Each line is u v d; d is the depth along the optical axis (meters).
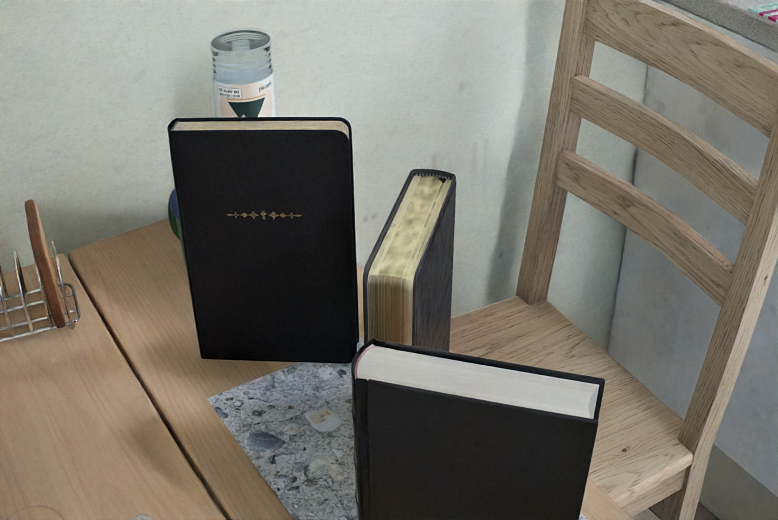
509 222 1.475
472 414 0.539
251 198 0.793
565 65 1.249
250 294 0.847
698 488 1.236
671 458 1.171
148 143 1.065
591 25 1.203
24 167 0.988
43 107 0.967
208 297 0.851
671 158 1.143
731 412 1.547
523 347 1.356
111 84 1.001
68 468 0.769
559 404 0.535
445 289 0.758
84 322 0.934
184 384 0.861
